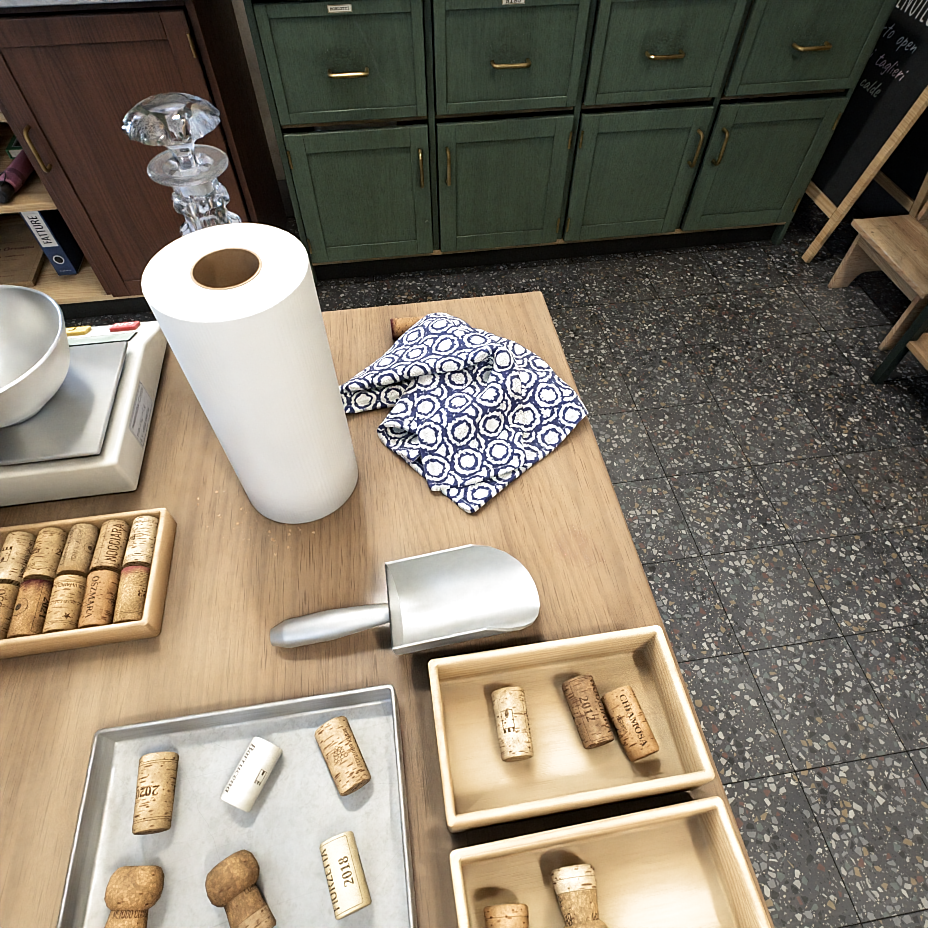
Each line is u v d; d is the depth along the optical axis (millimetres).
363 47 1581
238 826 388
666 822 390
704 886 370
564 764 411
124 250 1829
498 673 447
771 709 1300
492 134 1806
